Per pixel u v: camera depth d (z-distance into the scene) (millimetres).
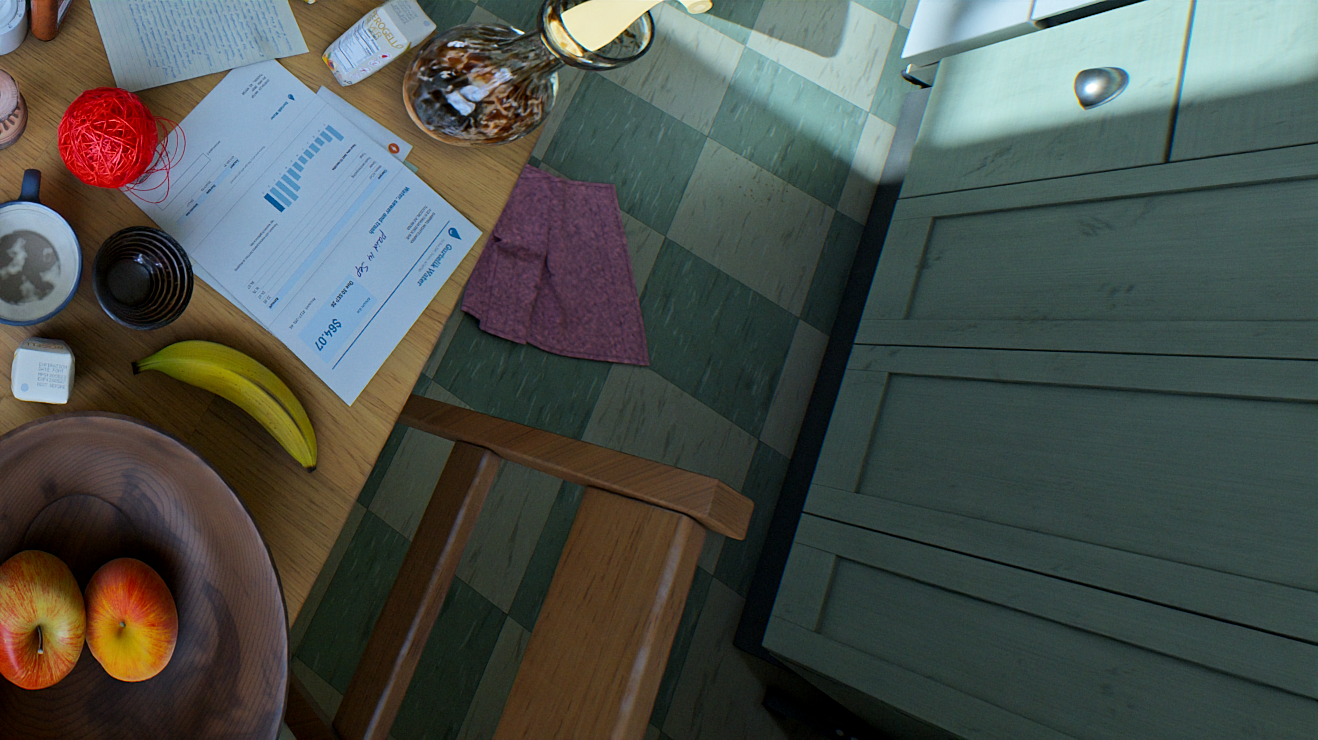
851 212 1302
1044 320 927
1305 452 690
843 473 1020
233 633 393
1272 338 749
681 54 1413
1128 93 1003
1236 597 670
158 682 407
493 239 1270
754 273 1262
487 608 1079
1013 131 1107
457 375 1197
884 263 1156
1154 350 820
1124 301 875
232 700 372
